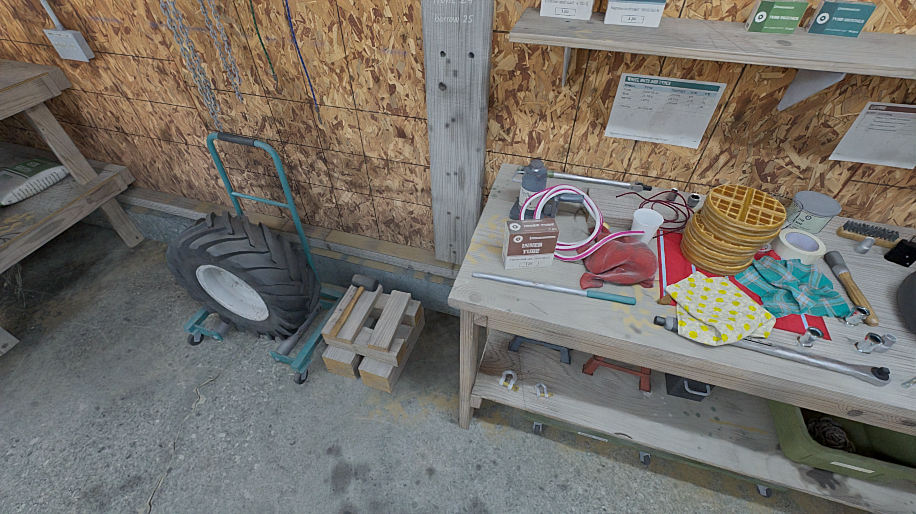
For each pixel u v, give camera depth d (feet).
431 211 5.914
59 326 6.787
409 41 4.318
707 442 4.304
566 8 3.442
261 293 5.163
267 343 6.512
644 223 3.872
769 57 2.839
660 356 3.126
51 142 6.482
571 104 4.253
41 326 6.791
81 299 7.194
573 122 4.377
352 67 4.728
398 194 5.883
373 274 6.767
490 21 3.828
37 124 6.266
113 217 7.637
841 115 3.600
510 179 4.650
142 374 6.147
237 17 4.739
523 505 4.872
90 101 6.551
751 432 4.373
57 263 7.833
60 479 5.126
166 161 7.019
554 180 4.627
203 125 6.138
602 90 4.066
